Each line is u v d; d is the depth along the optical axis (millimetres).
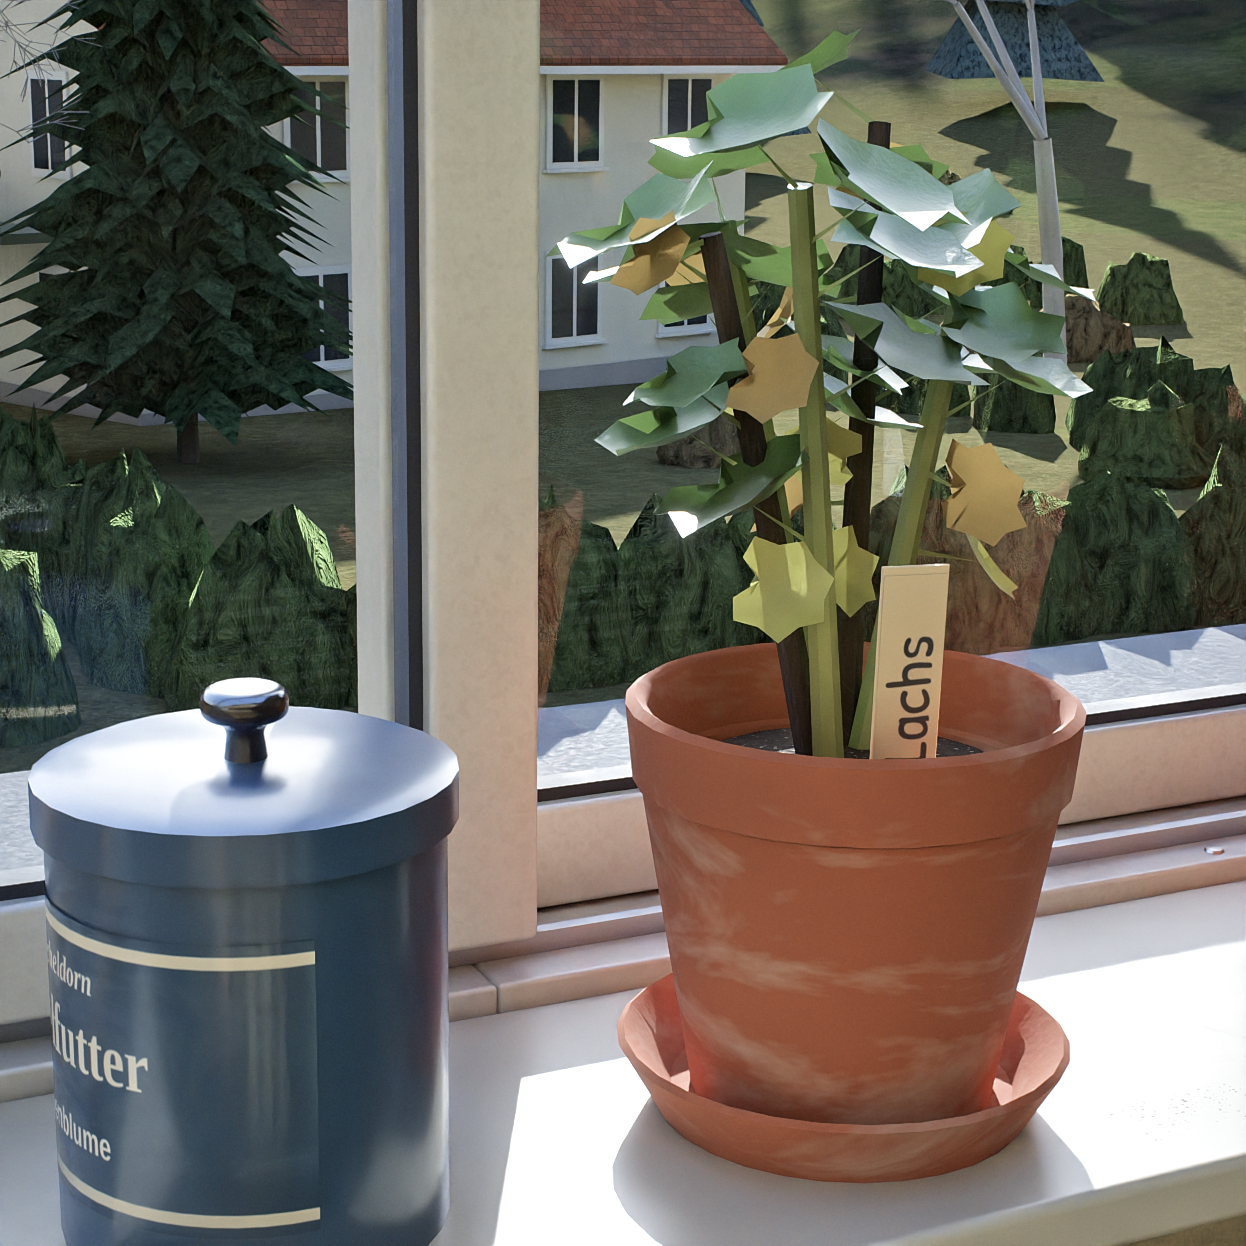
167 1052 623
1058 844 961
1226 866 971
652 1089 733
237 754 654
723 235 717
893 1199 702
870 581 738
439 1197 677
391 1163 651
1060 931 912
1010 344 715
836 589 730
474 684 815
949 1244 685
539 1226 683
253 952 616
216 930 614
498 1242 674
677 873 719
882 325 678
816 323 685
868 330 681
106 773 644
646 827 912
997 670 776
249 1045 622
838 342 757
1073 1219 704
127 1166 636
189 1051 622
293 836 609
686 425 717
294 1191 634
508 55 771
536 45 775
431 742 678
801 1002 703
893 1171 708
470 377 790
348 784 637
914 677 690
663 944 873
